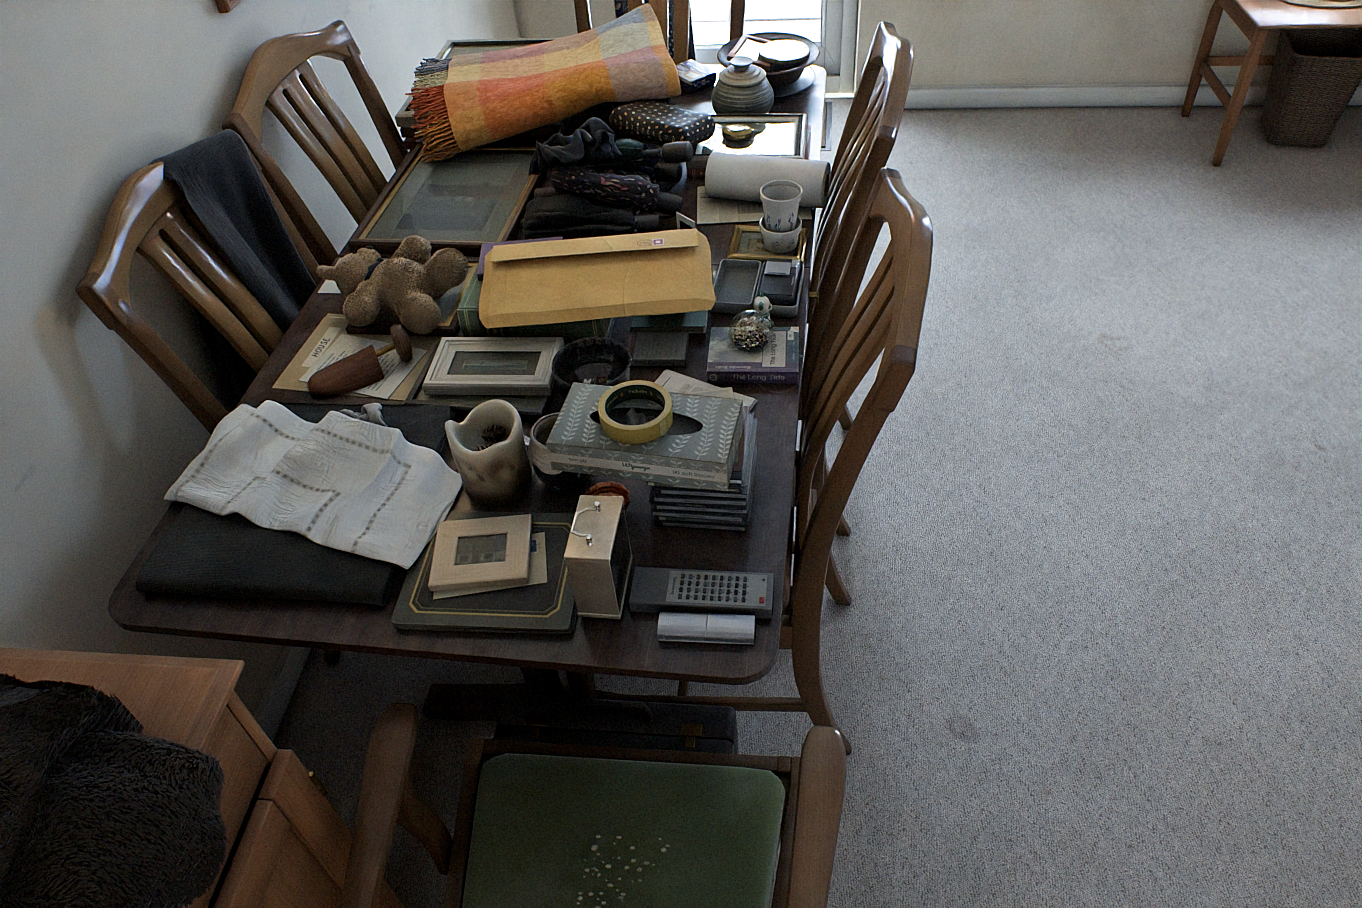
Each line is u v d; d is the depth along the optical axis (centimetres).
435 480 137.7
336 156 196.1
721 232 181.5
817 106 214.9
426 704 196.6
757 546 128.2
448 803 185.7
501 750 145.1
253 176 169.1
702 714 161.8
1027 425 247.5
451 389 149.8
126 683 93.3
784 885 128.5
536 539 129.3
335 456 138.3
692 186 193.9
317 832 110.7
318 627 123.3
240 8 182.1
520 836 131.4
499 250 161.7
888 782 183.1
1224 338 266.5
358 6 231.2
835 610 211.5
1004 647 202.2
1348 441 236.6
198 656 173.6
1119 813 175.9
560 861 128.8
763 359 151.1
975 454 241.6
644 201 178.4
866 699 195.8
